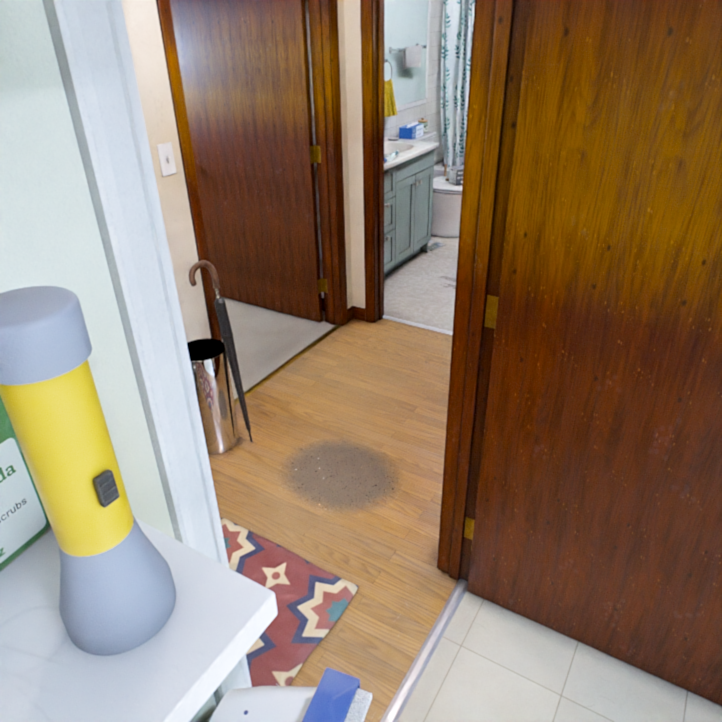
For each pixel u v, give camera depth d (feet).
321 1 9.354
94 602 0.941
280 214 11.502
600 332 4.461
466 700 5.563
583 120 3.887
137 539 0.974
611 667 5.811
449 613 6.347
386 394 9.988
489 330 5.115
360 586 6.683
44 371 0.746
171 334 1.826
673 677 5.575
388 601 6.507
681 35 3.429
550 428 5.063
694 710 5.444
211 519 2.246
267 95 10.462
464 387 5.494
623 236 4.076
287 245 11.759
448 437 5.894
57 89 1.375
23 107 1.321
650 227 3.963
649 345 4.315
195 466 2.074
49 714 0.903
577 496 5.229
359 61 9.956
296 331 12.007
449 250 15.812
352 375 10.526
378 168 10.819
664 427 4.532
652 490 4.822
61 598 0.974
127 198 1.558
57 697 0.926
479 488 5.784
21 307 0.748
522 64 4.061
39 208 1.408
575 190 4.105
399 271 14.625
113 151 1.486
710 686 5.397
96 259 1.574
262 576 6.791
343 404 9.761
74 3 1.311
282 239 11.757
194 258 8.225
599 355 4.546
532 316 4.690
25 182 1.365
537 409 5.046
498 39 4.036
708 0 3.299
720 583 4.877
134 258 1.619
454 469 6.042
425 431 9.097
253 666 5.857
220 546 2.384
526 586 6.044
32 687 0.940
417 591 6.611
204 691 0.963
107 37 1.410
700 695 5.503
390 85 14.729
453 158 18.195
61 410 0.790
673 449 4.573
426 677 5.762
